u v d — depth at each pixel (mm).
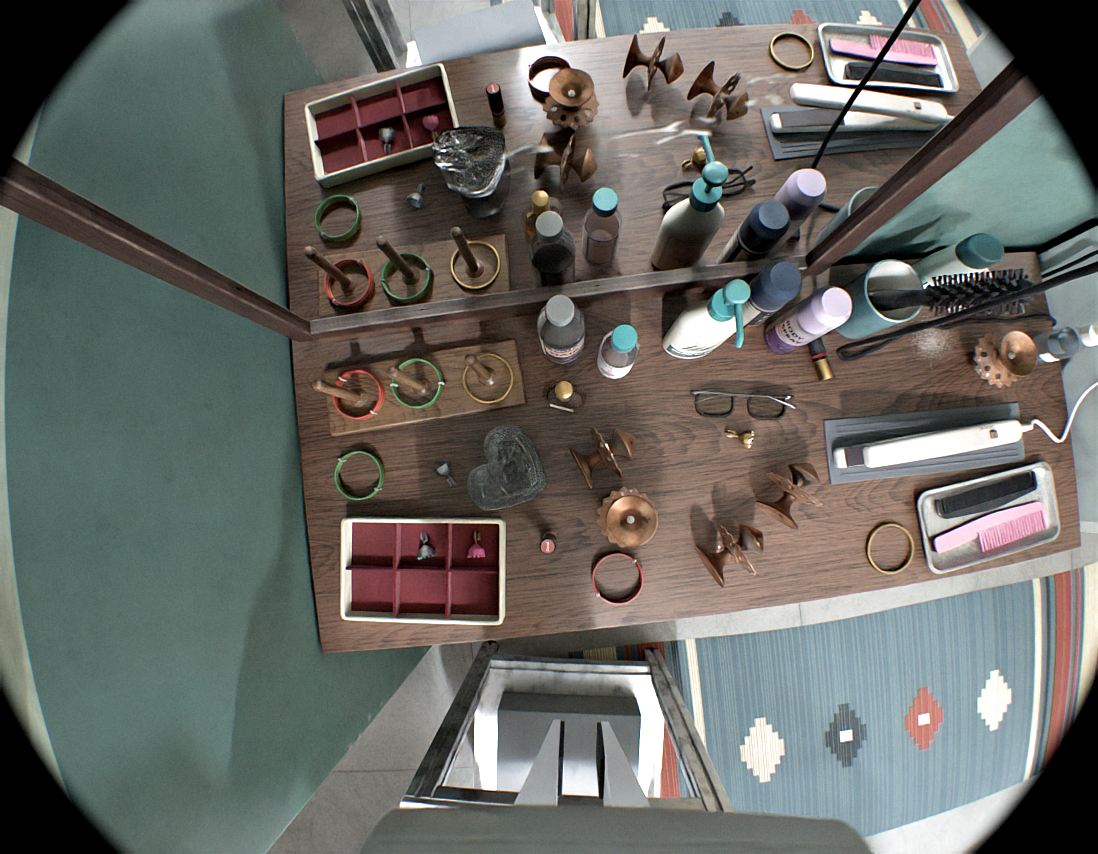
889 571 650
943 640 1334
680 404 684
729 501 673
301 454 708
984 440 612
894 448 591
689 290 677
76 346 371
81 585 349
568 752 1131
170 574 447
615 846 53
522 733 1139
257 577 583
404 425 702
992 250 512
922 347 671
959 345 669
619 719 1130
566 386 595
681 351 651
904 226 600
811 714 1342
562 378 695
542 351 699
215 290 450
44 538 323
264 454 632
